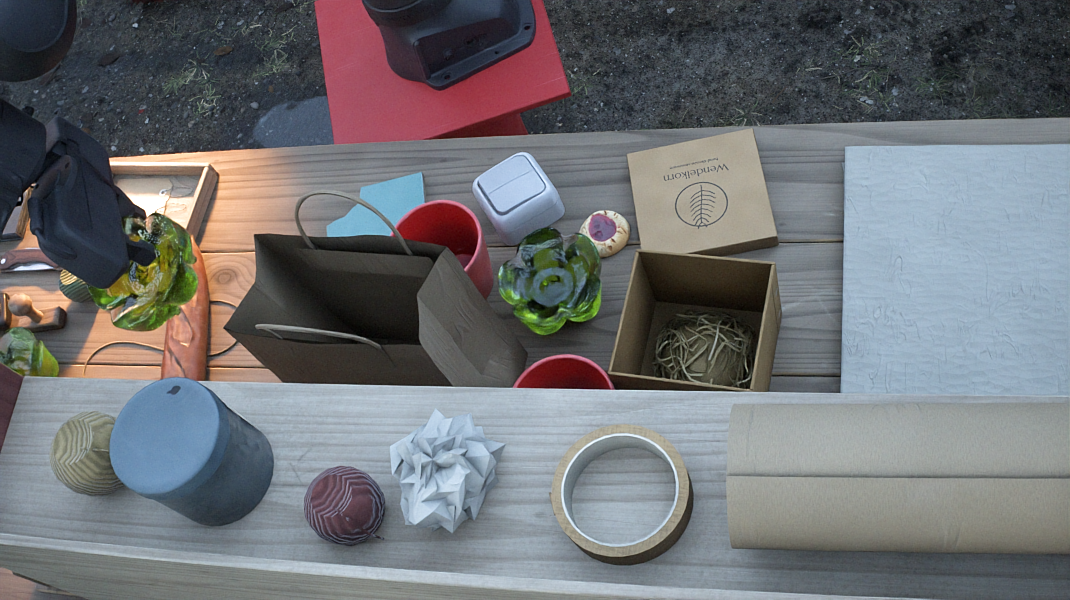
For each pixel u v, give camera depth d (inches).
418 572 27.56
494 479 30.07
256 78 106.00
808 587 27.01
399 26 58.53
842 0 93.28
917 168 45.79
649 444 28.90
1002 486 23.59
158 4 114.76
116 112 108.93
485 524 29.80
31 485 33.97
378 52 63.93
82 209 37.76
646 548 27.45
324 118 101.45
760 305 44.65
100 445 31.58
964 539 24.28
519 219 48.37
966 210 44.38
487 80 60.96
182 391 29.98
